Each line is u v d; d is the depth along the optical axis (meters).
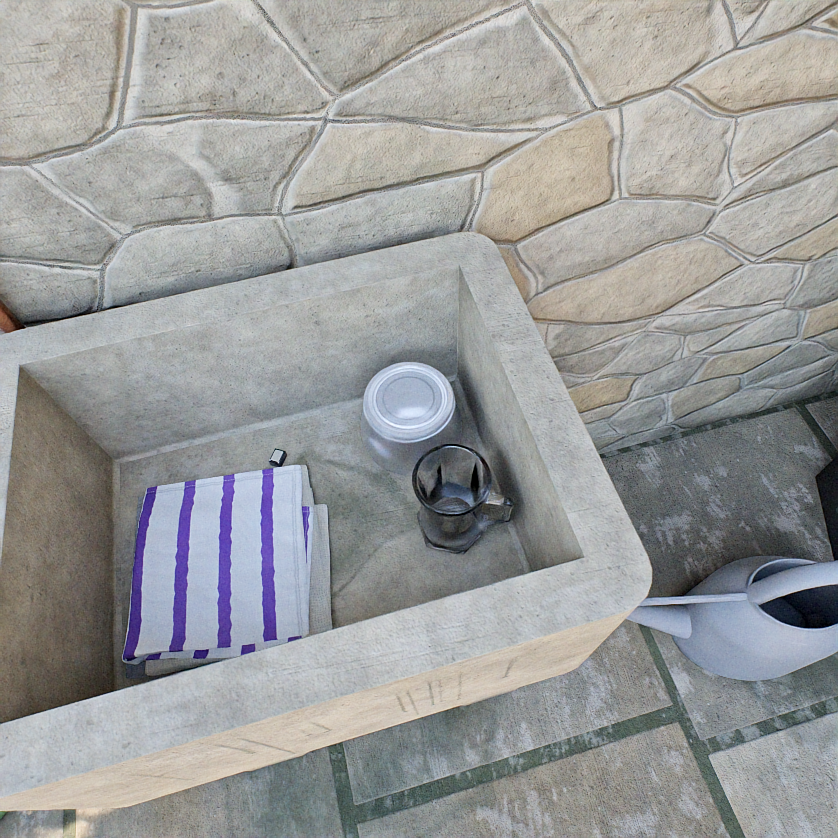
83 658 0.493
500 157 0.539
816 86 0.567
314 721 0.414
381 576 0.576
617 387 0.944
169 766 0.409
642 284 0.746
